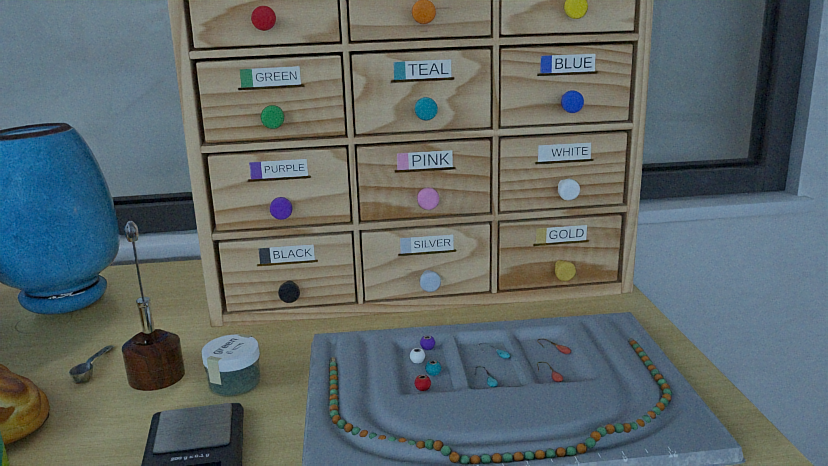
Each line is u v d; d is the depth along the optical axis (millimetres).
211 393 654
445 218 768
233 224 741
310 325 775
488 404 605
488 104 733
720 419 594
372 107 719
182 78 686
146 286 883
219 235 743
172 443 557
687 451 538
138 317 803
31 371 696
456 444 563
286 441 584
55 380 680
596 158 767
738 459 540
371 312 793
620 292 825
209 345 660
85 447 581
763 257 1208
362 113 720
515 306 804
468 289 799
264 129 713
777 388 1305
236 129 709
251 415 620
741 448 539
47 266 747
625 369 652
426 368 661
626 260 812
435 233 772
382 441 562
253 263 757
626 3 716
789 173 1194
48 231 739
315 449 554
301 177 732
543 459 538
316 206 745
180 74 685
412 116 727
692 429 563
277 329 768
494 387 629
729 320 1241
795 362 1291
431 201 734
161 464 538
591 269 810
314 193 741
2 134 766
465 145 744
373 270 777
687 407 591
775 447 556
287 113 710
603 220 792
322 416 595
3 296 865
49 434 598
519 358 674
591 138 759
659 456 534
